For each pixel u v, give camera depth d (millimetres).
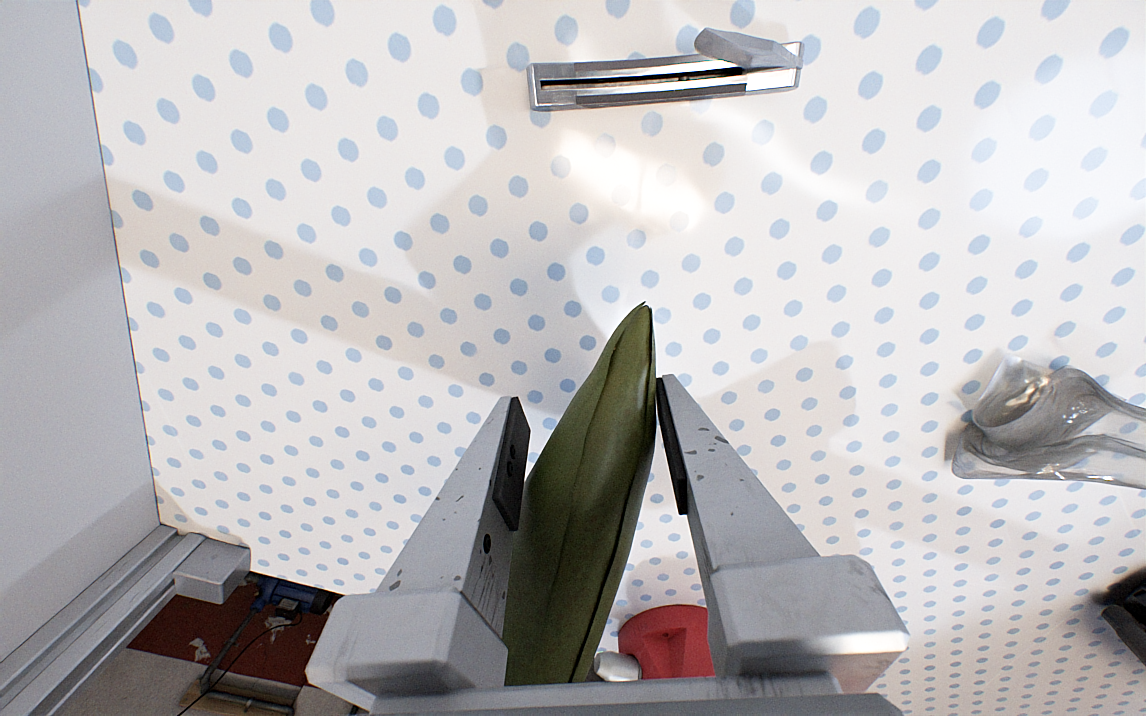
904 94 196
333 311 261
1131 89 192
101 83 204
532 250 238
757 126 204
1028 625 402
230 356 280
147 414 307
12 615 265
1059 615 393
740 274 241
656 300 250
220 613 1516
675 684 55
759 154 210
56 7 182
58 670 275
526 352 271
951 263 234
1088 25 181
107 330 257
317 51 195
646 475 99
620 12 184
